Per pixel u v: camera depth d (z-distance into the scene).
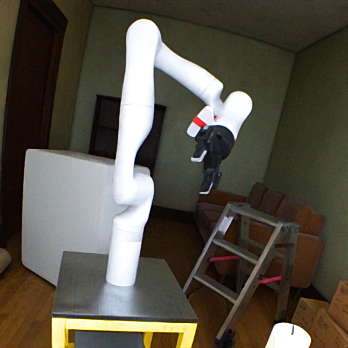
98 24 3.231
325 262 2.618
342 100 2.498
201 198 3.978
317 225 2.591
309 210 2.557
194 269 2.048
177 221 4.535
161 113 3.819
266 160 4.223
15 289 1.980
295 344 0.288
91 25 3.228
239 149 4.133
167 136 3.993
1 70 1.744
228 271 2.574
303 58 3.344
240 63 3.592
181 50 3.477
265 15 2.695
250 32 3.259
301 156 3.266
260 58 3.567
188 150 4.100
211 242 2.007
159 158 4.122
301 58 3.401
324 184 2.752
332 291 2.462
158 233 3.790
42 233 2.043
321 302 2.274
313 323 1.980
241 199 4.008
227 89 3.748
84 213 1.768
